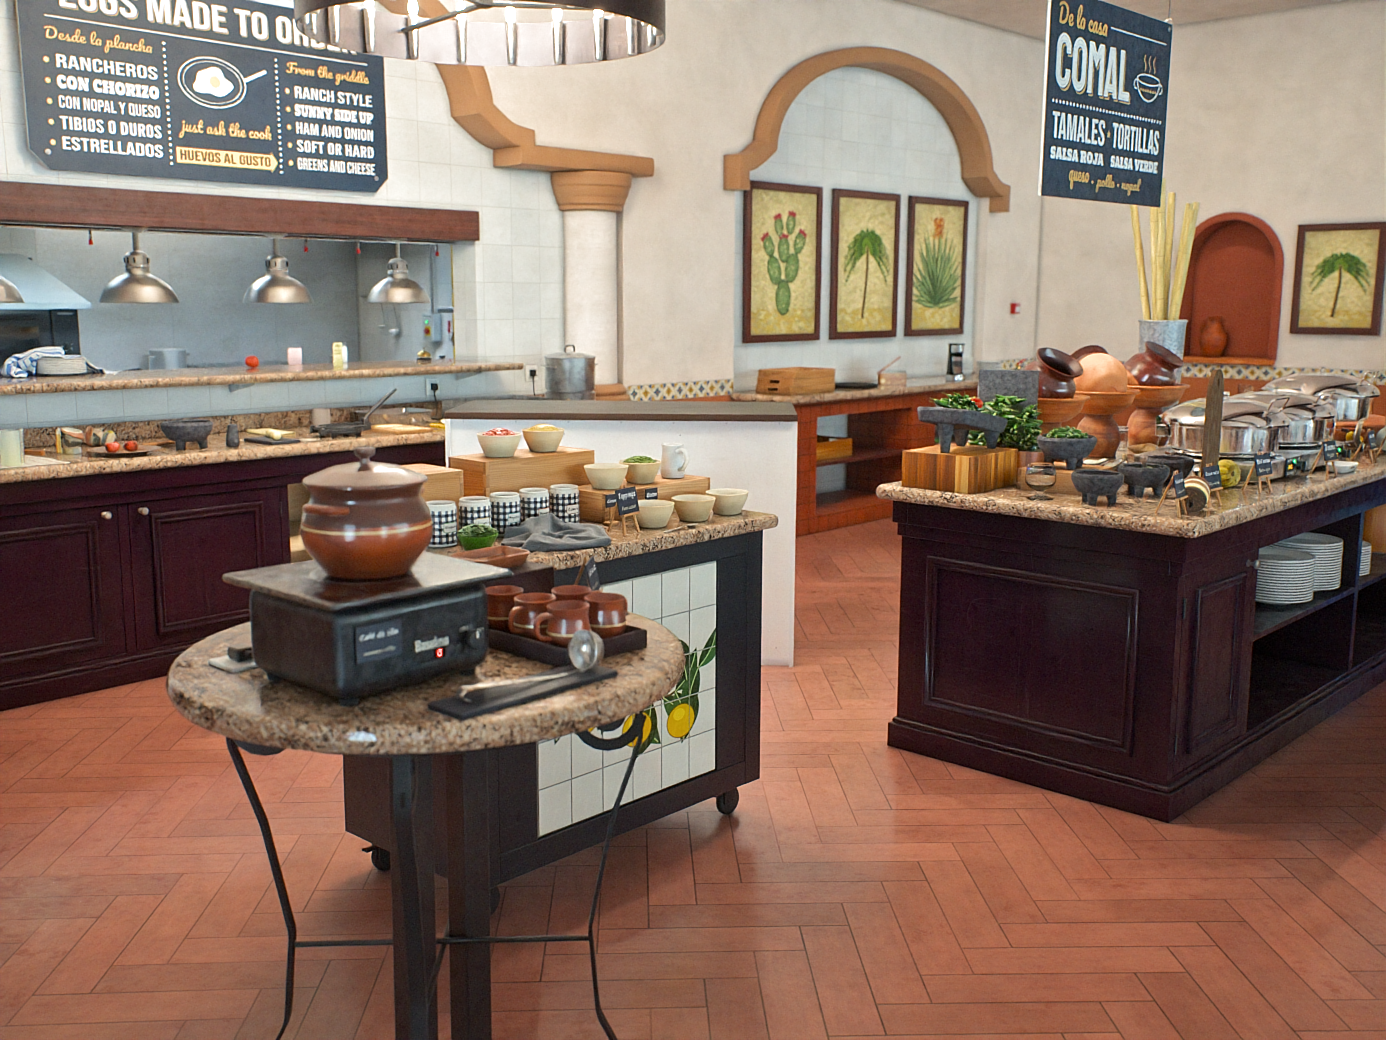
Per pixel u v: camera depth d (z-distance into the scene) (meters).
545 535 3.486
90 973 3.145
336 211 6.557
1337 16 9.741
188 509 5.534
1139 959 3.225
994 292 11.022
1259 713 4.714
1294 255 10.112
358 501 2.208
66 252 9.186
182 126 5.926
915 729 4.623
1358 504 5.072
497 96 7.106
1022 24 10.451
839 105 9.406
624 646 2.496
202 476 5.536
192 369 6.385
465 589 2.303
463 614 2.297
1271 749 4.640
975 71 10.439
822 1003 3.013
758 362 9.075
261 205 6.267
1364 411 5.380
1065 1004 3.019
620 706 2.249
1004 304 11.161
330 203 6.528
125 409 5.939
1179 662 4.028
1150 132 5.410
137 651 5.446
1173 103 10.584
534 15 7.227
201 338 9.951
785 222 9.083
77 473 5.142
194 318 9.895
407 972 2.555
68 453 5.426
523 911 3.448
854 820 4.046
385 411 6.829
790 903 3.498
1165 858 3.797
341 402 6.731
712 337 8.557
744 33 8.459
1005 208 10.740
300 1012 2.973
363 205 6.663
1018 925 3.389
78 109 5.601
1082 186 5.051
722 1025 2.921
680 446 4.052
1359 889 3.618
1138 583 4.040
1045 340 11.538
